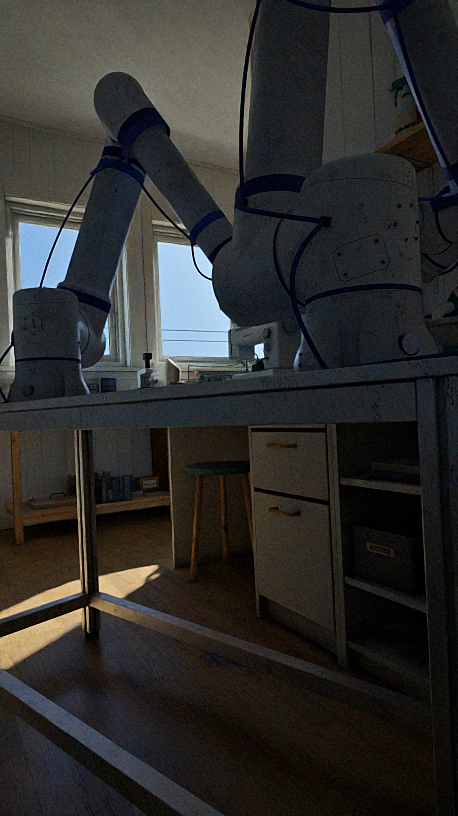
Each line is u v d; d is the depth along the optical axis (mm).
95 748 802
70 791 901
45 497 3305
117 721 1103
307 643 1432
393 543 1168
